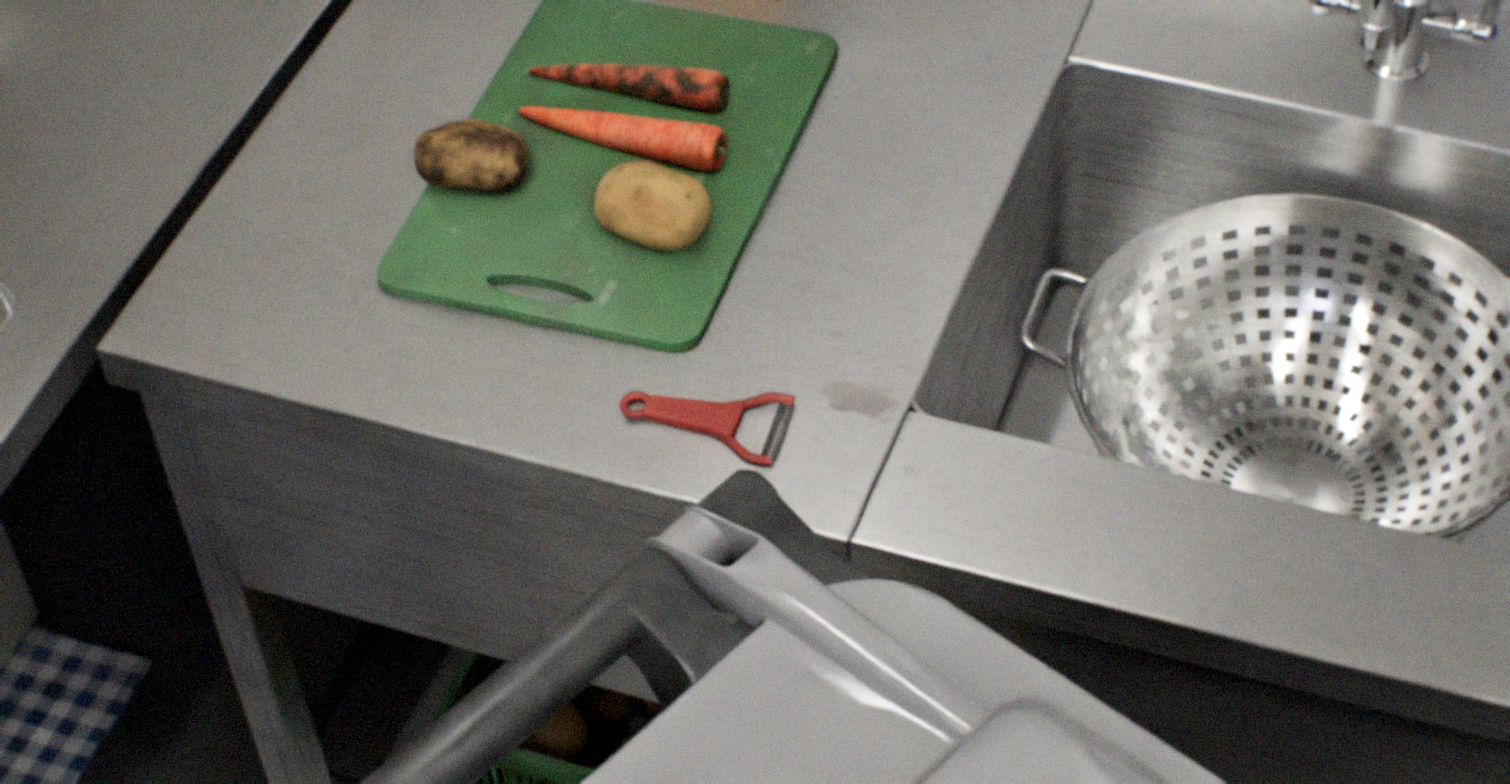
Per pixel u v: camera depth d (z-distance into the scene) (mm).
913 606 1456
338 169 1985
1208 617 1654
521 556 1906
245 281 1906
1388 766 1723
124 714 2507
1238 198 2019
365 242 1928
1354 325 2049
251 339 1864
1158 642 1674
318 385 1830
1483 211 1992
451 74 2055
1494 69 2007
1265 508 1713
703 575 1478
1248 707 1730
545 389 1817
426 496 1894
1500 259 2020
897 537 1712
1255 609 1657
